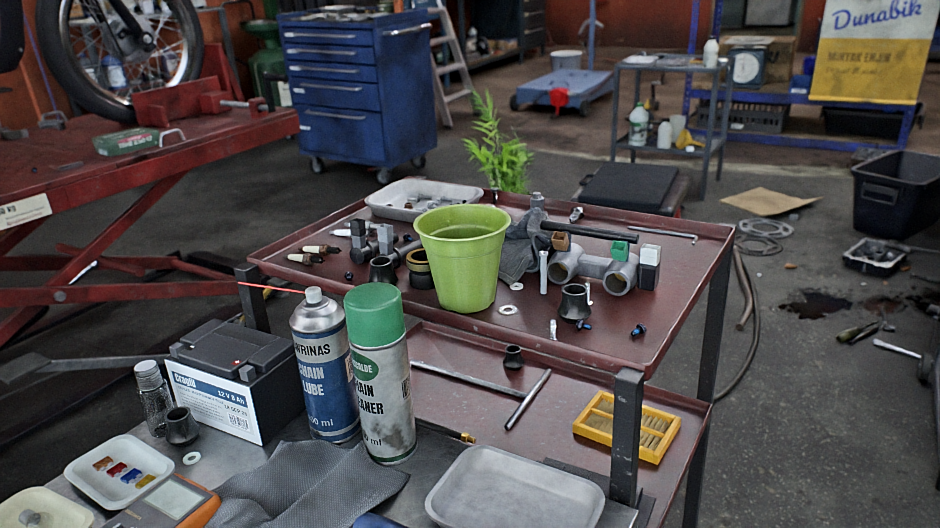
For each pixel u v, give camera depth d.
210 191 3.781
